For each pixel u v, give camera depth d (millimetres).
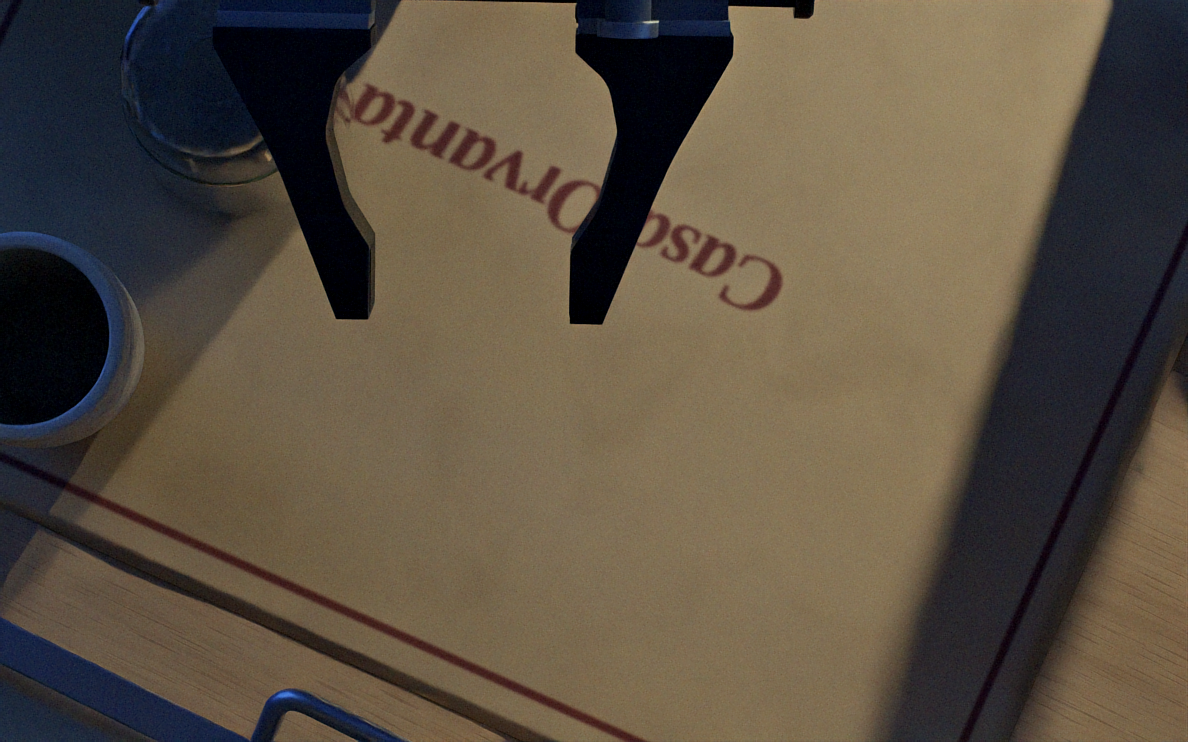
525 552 1329
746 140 1341
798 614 1327
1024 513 1330
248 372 1334
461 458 1332
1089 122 1341
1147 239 1337
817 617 1327
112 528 1330
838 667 1325
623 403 1333
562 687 1325
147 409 1334
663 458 1332
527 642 1327
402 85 1343
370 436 1333
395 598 1328
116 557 1329
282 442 1333
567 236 1338
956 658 1326
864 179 1339
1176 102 1341
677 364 1334
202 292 1337
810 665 1325
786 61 1343
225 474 1331
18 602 1329
